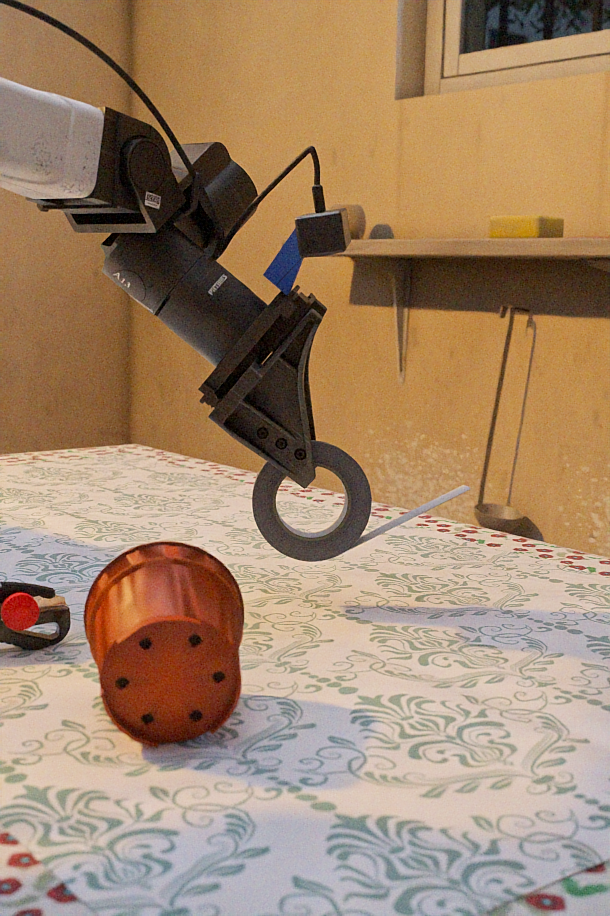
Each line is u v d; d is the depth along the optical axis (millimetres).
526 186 2130
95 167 735
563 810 540
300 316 813
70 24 2986
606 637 805
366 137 2441
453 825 523
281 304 792
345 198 2505
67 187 726
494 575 965
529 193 2126
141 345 3174
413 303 2373
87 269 3106
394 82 2367
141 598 608
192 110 2910
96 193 738
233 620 632
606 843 510
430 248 2049
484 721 640
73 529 1092
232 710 599
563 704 671
